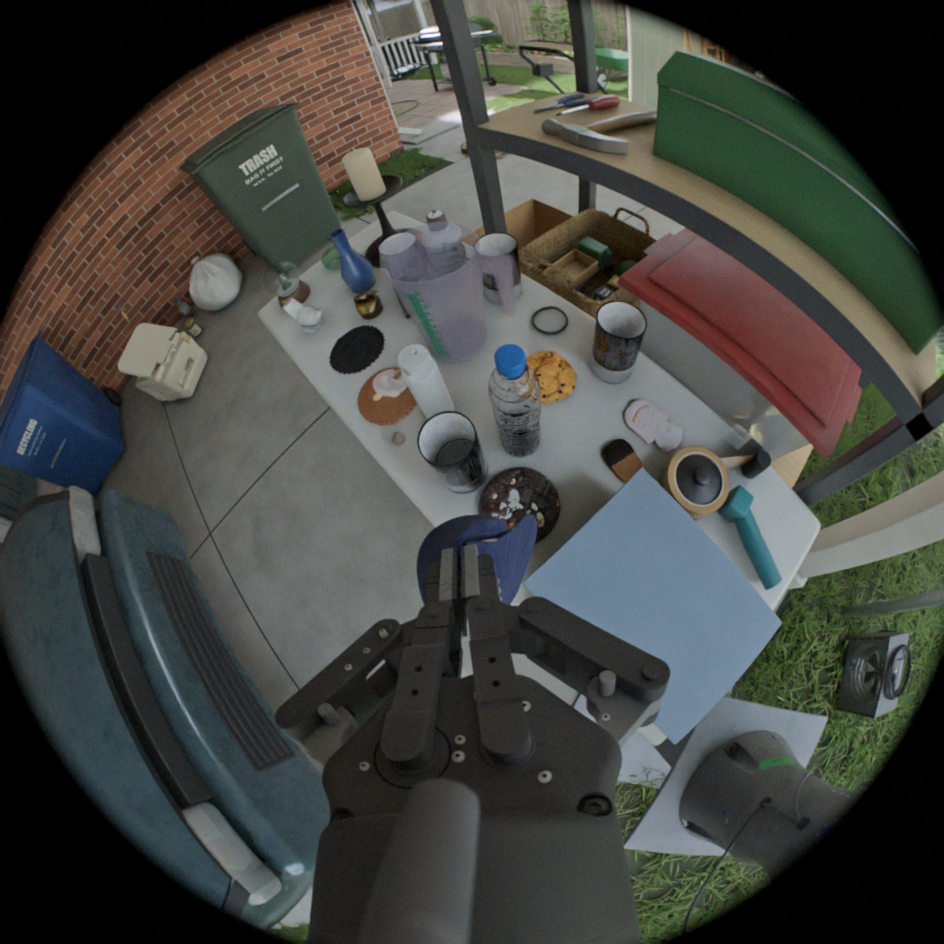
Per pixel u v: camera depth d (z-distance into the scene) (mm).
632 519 433
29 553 619
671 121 296
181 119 1007
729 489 523
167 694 676
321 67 1314
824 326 290
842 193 182
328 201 1775
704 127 268
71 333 1421
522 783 76
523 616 129
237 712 832
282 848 531
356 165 554
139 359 1507
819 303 276
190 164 1141
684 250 555
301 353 744
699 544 410
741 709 475
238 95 1144
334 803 74
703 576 397
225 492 1560
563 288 719
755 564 454
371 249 800
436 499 597
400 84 3532
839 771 688
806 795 215
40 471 1244
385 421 647
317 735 101
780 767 327
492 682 101
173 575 1019
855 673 819
